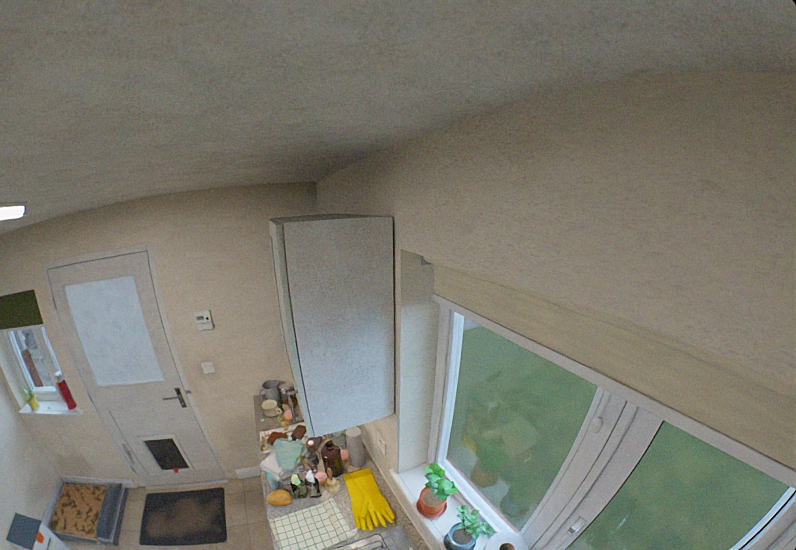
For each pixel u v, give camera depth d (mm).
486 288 613
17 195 307
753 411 109
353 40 205
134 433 1397
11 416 690
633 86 184
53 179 351
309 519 909
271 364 1790
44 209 612
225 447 1749
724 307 136
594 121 245
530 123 333
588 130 257
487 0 135
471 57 232
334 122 479
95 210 1073
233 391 1704
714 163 127
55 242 955
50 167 280
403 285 793
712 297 150
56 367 1126
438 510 783
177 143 442
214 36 158
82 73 116
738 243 118
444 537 681
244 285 1606
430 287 836
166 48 148
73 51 83
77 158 310
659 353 267
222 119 374
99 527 781
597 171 261
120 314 1276
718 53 66
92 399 1203
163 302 1392
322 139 606
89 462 1182
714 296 147
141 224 1241
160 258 1337
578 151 278
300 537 813
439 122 488
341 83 306
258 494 1717
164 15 107
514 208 396
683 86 130
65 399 1076
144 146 398
